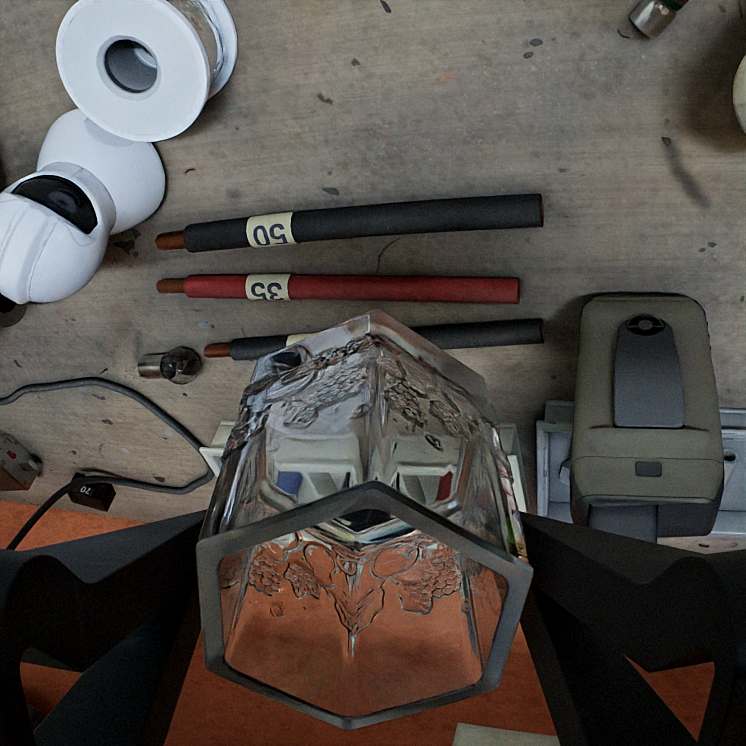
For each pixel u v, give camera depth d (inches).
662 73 10.71
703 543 19.32
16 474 23.72
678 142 11.48
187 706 20.92
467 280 14.35
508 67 11.32
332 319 16.34
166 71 11.19
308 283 15.19
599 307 13.31
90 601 3.10
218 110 13.10
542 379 16.19
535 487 19.07
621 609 3.35
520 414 17.17
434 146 12.71
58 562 2.82
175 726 20.48
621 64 10.79
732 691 2.38
